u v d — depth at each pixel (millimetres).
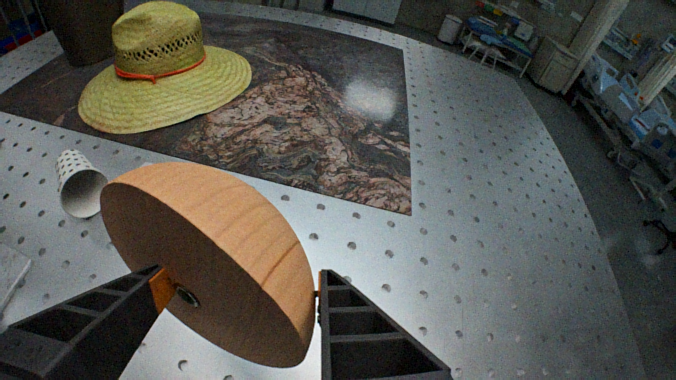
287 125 508
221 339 137
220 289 97
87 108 427
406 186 469
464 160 566
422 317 333
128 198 88
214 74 530
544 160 649
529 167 605
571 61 3316
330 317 87
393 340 72
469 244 421
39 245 265
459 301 361
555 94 3942
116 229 112
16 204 286
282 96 565
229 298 98
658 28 2765
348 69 698
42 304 225
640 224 2138
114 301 82
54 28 440
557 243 463
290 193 417
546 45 3491
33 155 346
